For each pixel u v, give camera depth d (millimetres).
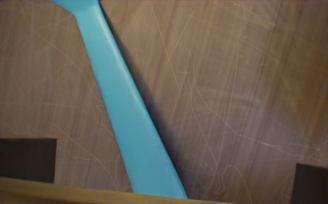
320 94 292
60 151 330
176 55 302
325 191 128
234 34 294
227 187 315
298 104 296
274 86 296
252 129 304
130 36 305
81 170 330
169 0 296
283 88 295
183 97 307
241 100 301
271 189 310
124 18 303
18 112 329
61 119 325
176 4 296
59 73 318
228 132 307
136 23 303
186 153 315
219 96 303
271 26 289
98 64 306
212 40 297
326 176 128
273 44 291
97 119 320
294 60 291
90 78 315
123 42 307
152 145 307
